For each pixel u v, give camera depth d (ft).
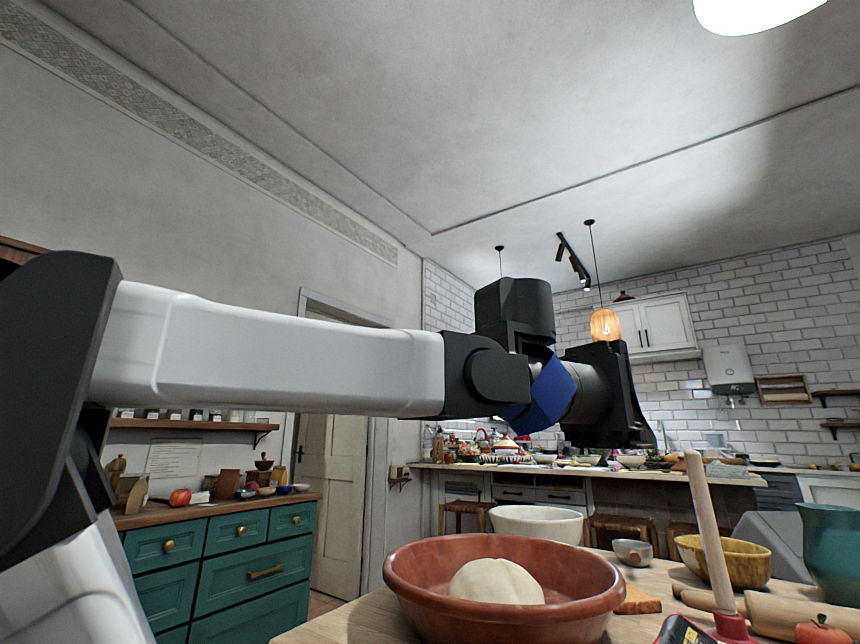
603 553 3.411
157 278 6.118
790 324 11.830
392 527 9.706
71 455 0.536
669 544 6.787
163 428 5.829
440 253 12.817
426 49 6.191
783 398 11.262
